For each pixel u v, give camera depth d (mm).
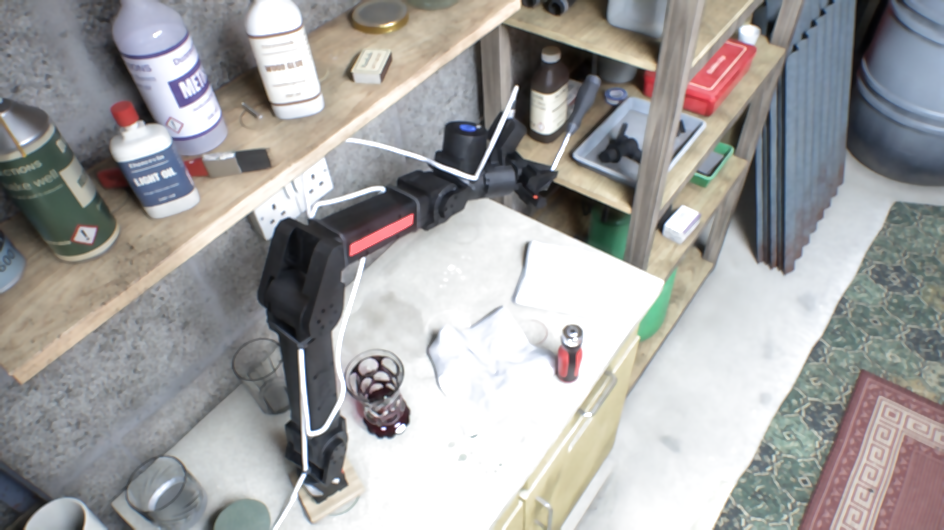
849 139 2613
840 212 2430
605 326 1180
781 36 1616
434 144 1318
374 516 977
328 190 1073
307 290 730
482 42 1244
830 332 2079
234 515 936
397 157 1237
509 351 1144
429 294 1252
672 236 1702
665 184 1234
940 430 1838
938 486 1736
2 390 793
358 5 981
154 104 710
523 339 1161
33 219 611
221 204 705
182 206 695
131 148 629
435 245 1336
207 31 809
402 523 968
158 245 669
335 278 739
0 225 703
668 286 1909
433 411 1087
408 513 977
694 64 1064
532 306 1213
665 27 994
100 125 752
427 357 1158
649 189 1222
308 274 727
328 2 942
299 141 769
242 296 1060
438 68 885
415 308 1232
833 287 2204
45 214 606
